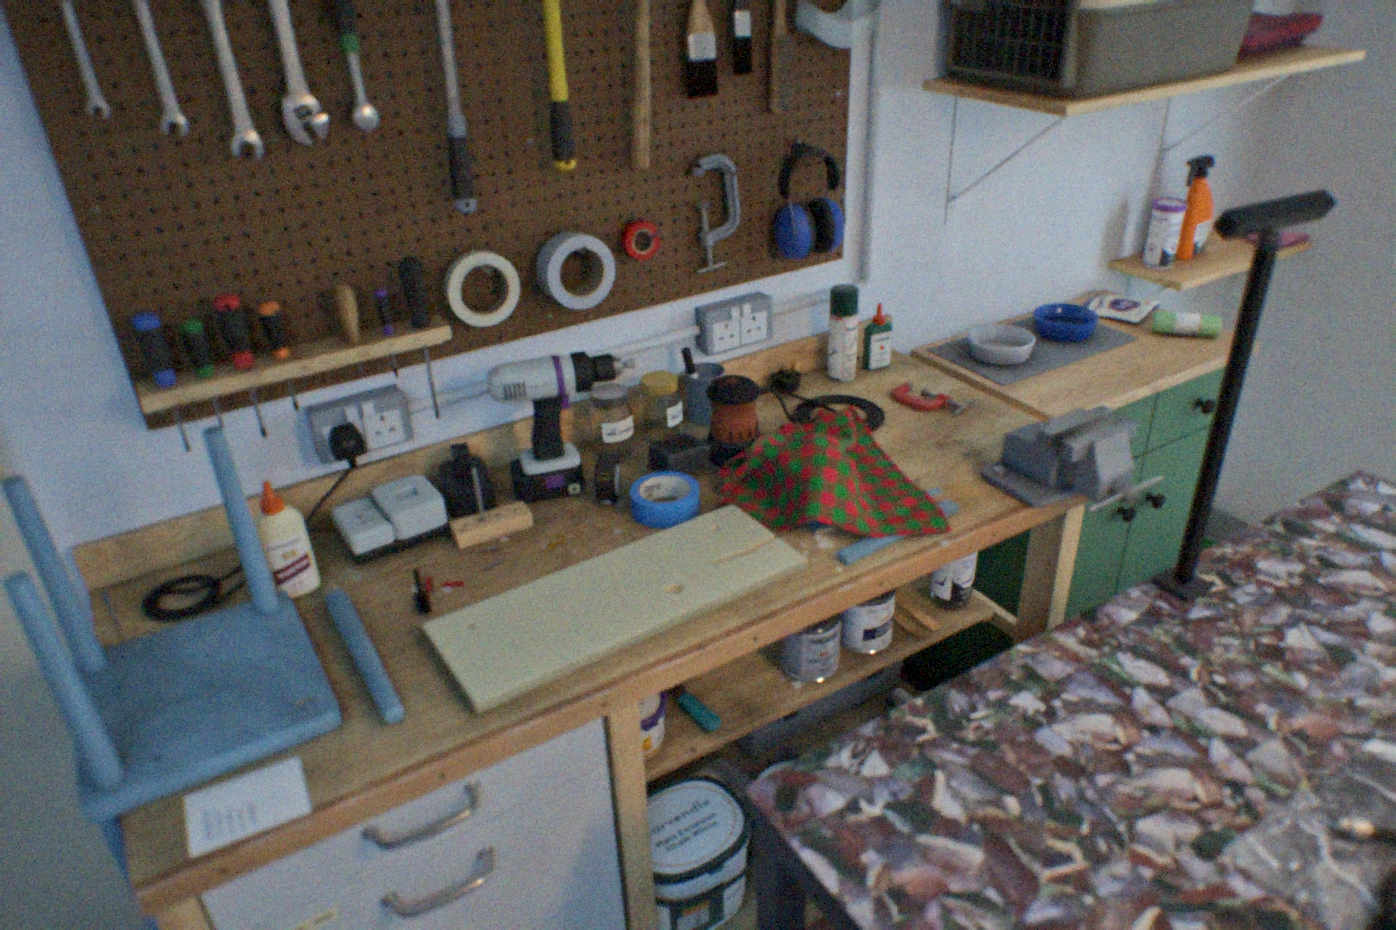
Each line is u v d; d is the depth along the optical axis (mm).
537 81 1486
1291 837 1106
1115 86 1707
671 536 1497
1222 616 1439
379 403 1545
